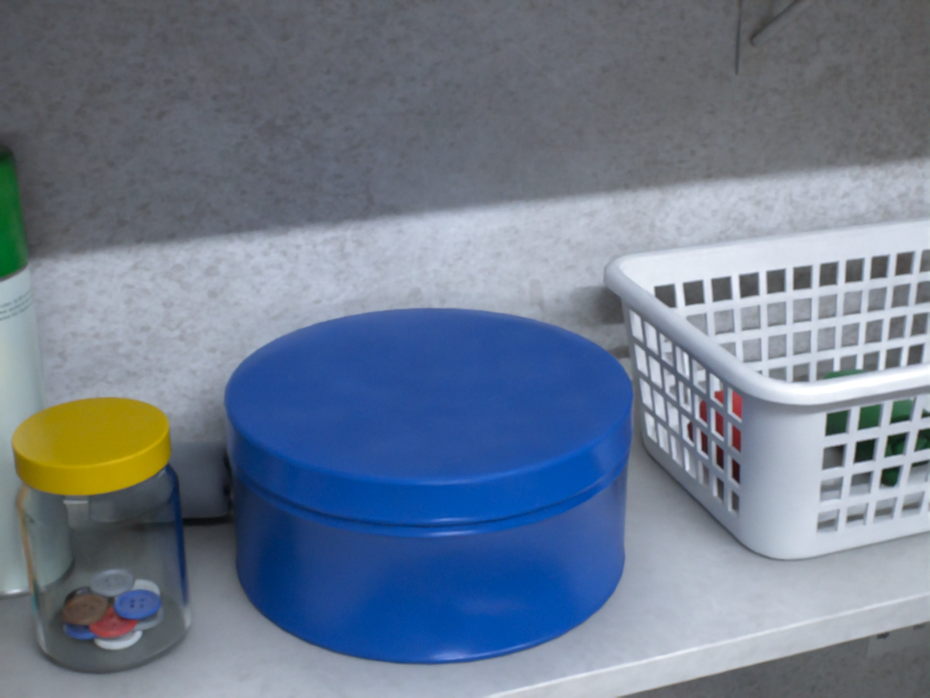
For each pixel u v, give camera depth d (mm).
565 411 649
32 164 708
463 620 618
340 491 597
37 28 684
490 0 760
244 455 633
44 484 583
